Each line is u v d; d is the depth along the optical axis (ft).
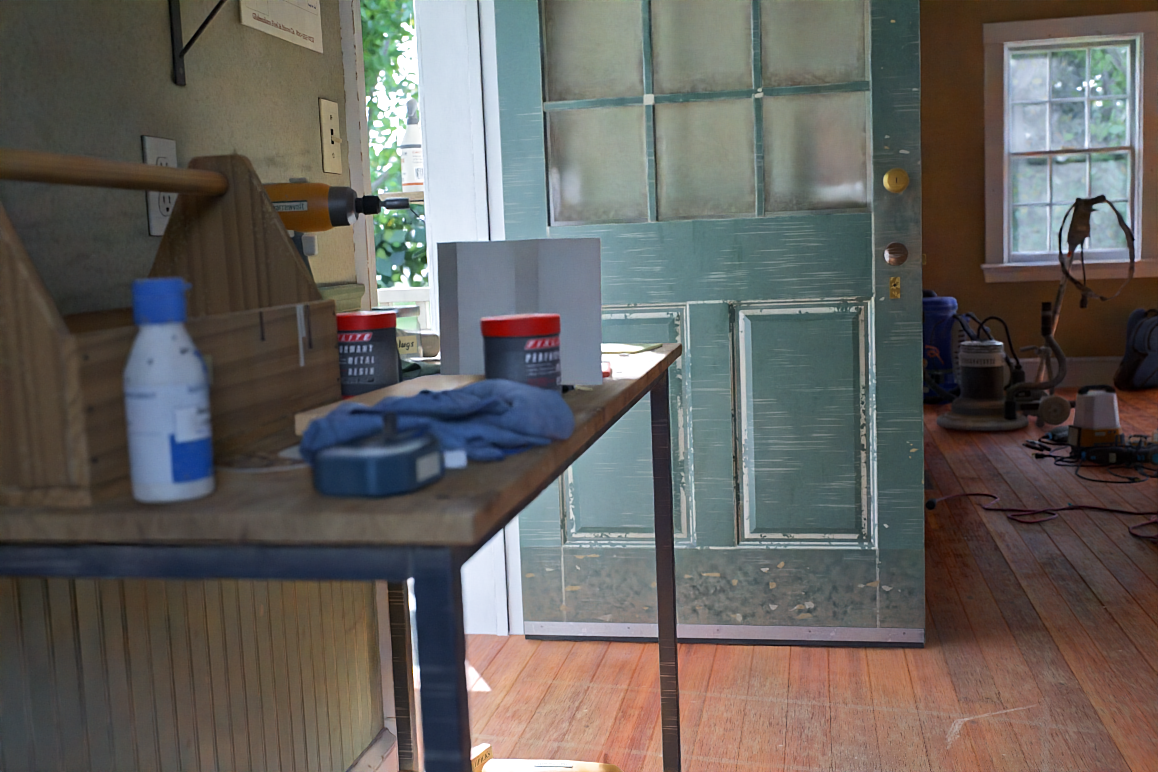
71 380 2.690
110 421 2.805
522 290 4.803
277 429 3.751
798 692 9.034
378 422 2.895
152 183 3.720
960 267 25.592
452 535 2.499
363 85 6.836
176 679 4.834
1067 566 12.064
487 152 10.186
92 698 4.275
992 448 18.689
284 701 5.803
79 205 4.266
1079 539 13.077
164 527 2.621
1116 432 17.525
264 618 5.610
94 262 4.348
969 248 25.512
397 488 2.677
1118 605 10.767
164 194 4.786
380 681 7.073
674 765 6.587
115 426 2.826
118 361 2.846
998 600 11.058
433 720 2.614
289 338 3.861
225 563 2.673
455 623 2.586
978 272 25.536
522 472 2.923
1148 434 19.341
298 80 6.113
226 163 4.227
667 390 6.361
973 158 25.282
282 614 5.802
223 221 4.254
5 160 2.994
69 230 4.206
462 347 4.941
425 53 10.184
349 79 6.697
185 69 5.008
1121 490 15.382
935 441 19.520
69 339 2.678
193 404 2.732
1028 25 24.703
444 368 5.120
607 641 10.376
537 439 3.259
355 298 6.743
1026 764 7.663
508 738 8.411
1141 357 24.147
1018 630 10.213
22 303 2.689
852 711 8.632
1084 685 8.934
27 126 3.991
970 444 19.117
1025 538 13.215
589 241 4.613
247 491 2.822
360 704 6.765
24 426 2.724
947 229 25.549
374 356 4.429
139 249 4.641
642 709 8.832
